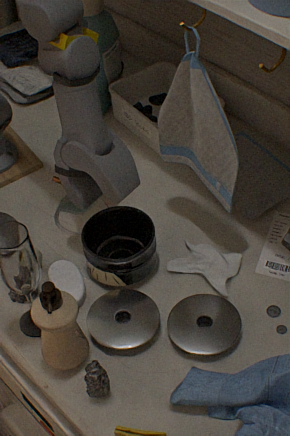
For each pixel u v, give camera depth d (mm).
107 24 1336
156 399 983
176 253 1172
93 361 972
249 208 1191
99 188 1117
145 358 1033
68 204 1270
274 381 917
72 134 1019
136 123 1356
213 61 1397
